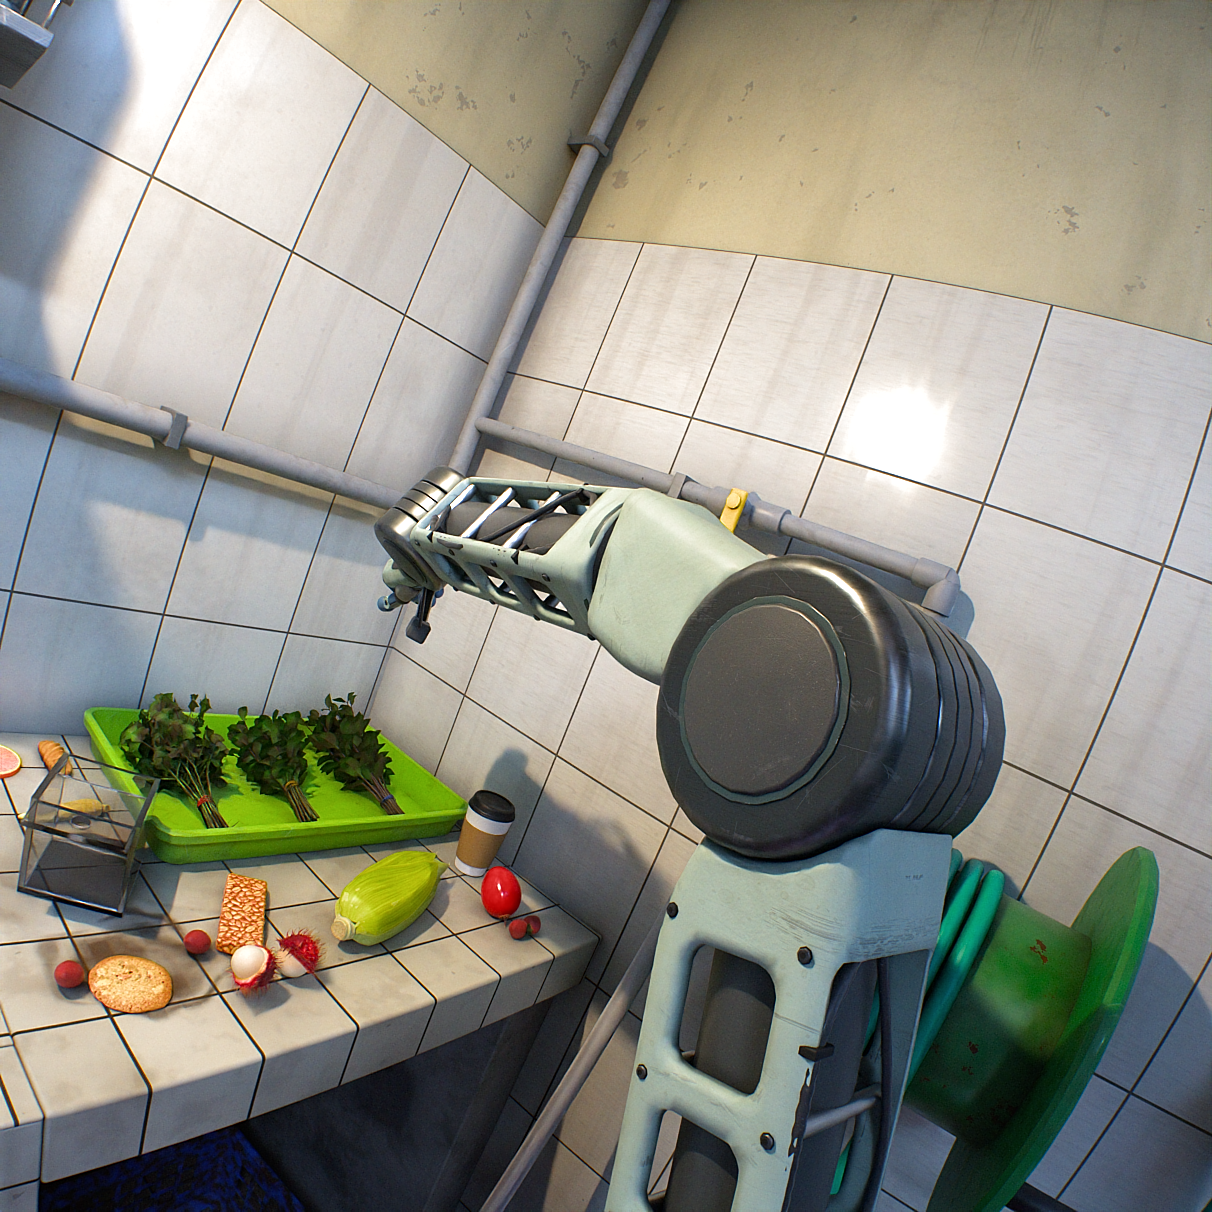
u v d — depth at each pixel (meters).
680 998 0.264
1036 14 0.783
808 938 0.229
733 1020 0.253
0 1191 0.359
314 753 1.133
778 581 0.268
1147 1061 0.595
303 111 0.793
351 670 1.196
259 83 0.738
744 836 0.250
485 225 1.071
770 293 0.949
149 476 0.831
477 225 1.060
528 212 1.121
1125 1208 0.571
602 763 0.993
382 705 1.247
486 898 0.885
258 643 1.040
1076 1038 0.386
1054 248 0.758
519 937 0.859
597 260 1.122
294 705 1.129
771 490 0.913
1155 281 0.692
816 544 0.829
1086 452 0.715
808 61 0.968
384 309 0.999
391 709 1.233
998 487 0.764
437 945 0.786
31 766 0.743
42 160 0.602
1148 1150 0.574
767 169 0.984
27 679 0.787
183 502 0.878
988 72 0.816
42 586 0.769
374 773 1.041
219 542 0.937
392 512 0.584
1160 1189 0.557
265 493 0.966
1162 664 0.651
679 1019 0.264
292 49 0.746
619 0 1.078
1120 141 0.719
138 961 0.550
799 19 0.986
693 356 1.001
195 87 0.687
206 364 0.836
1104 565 0.694
